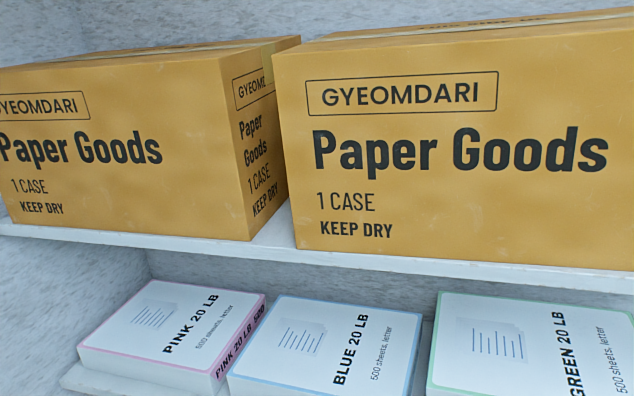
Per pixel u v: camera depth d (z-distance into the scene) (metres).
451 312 0.715
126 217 0.595
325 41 0.518
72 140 0.569
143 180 0.560
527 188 0.417
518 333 0.658
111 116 0.534
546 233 0.429
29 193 0.634
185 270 1.006
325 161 0.464
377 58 0.407
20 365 0.745
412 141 0.429
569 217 0.417
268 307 0.941
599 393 0.554
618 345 0.621
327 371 0.694
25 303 0.748
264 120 0.574
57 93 0.545
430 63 0.396
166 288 0.951
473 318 0.697
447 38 0.426
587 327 0.657
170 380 0.753
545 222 0.425
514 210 0.429
